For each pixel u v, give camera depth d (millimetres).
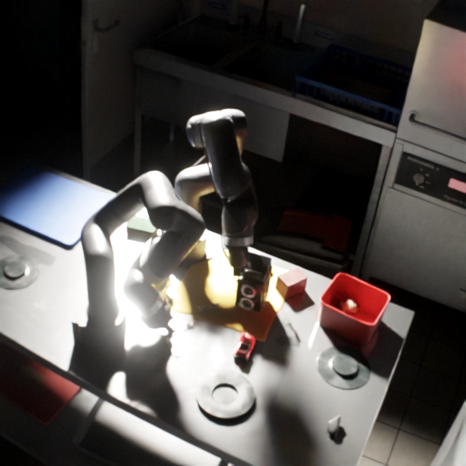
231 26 3443
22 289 1729
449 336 3159
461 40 2402
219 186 1594
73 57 4193
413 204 2883
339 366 1695
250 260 1757
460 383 2922
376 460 2528
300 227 2828
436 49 2462
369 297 1865
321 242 2758
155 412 1499
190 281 1873
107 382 1541
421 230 2937
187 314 1770
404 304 3296
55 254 1865
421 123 2583
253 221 1654
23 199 2017
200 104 3082
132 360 1611
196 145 1661
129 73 3325
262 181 3600
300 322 1817
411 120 2598
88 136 3146
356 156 3698
